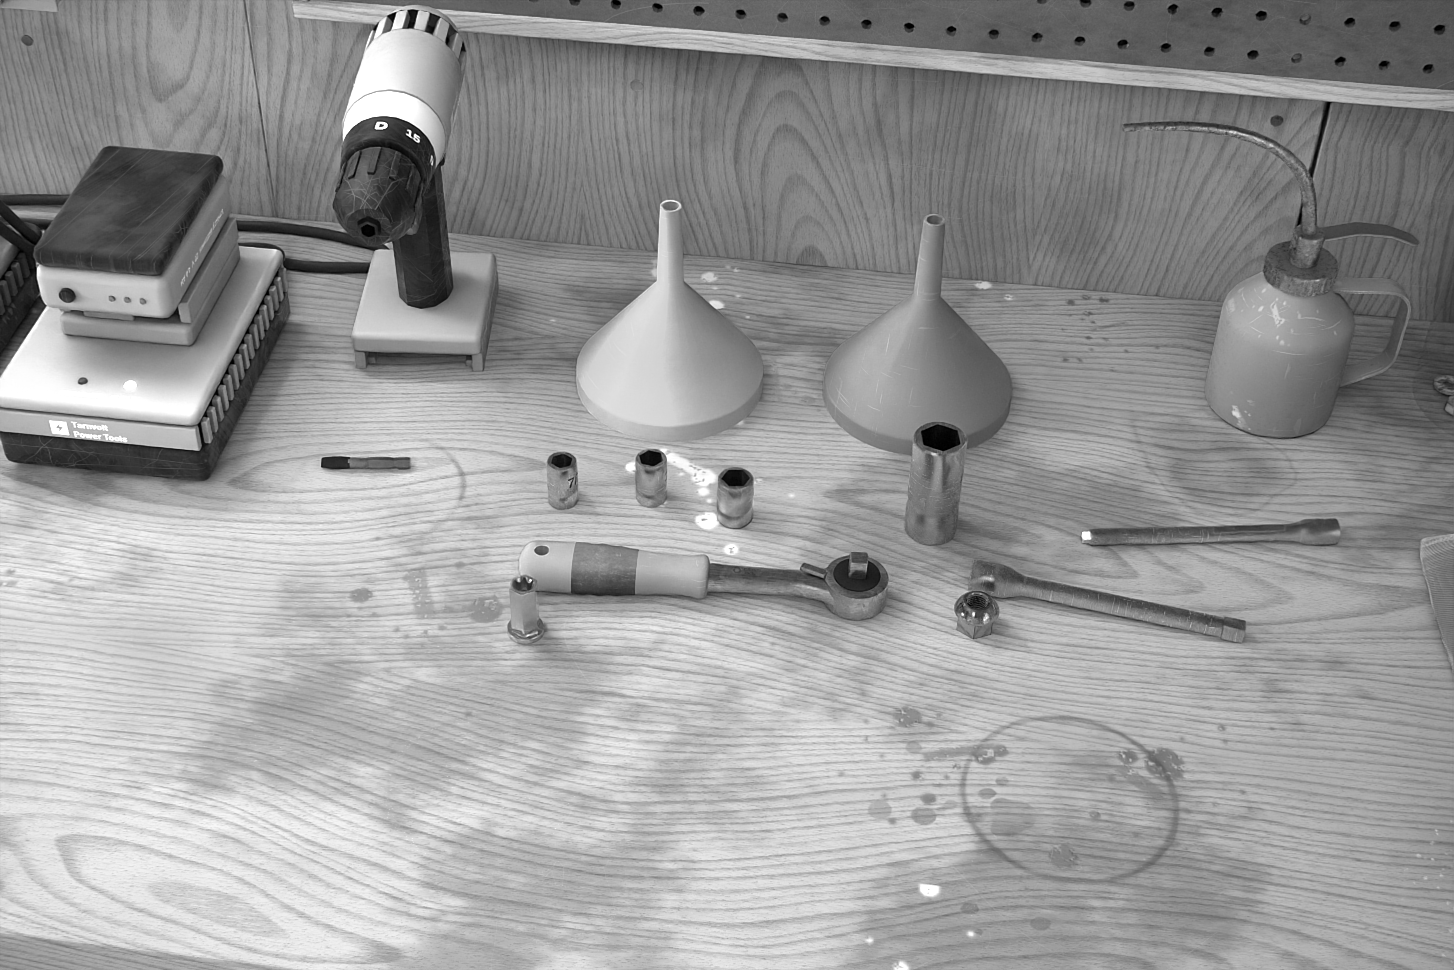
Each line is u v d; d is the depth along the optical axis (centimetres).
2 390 114.8
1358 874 97.6
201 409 114.3
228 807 99.4
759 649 108.3
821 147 129.9
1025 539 115.3
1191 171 127.6
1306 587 112.8
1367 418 124.3
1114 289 134.1
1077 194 129.8
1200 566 113.9
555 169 133.6
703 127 130.1
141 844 97.5
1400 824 100.0
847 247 134.7
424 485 117.8
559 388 125.0
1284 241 130.1
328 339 128.3
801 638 109.0
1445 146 124.2
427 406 123.4
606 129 131.1
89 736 102.7
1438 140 124.0
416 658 107.3
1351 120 123.9
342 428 121.6
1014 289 133.9
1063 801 100.7
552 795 100.3
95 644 107.6
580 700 105.2
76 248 112.9
